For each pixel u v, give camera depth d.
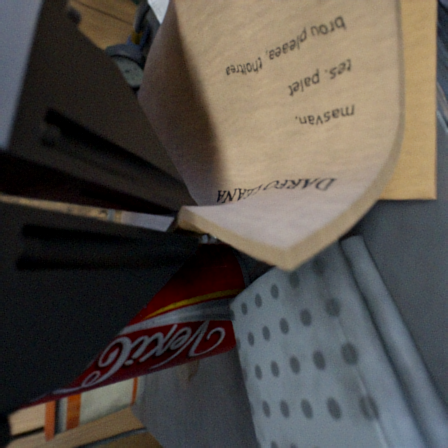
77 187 0.058
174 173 0.084
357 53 0.068
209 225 0.066
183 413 0.230
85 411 0.311
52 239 0.051
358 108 0.071
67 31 0.051
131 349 0.110
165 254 0.080
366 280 0.081
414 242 0.079
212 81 0.107
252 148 0.102
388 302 0.077
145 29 0.494
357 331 0.068
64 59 0.050
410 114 0.075
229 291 0.140
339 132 0.076
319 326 0.077
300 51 0.078
